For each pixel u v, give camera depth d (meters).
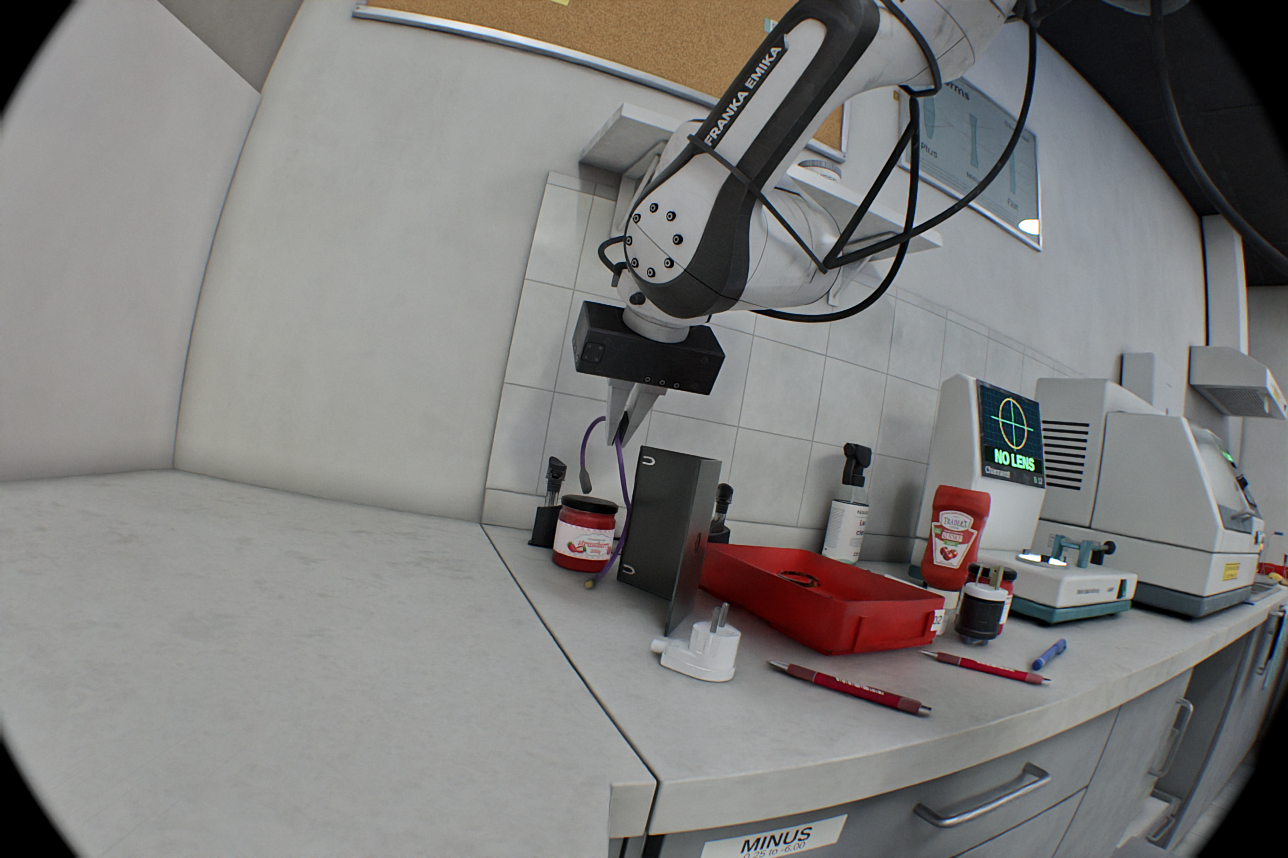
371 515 0.759
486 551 0.706
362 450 0.817
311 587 0.440
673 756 0.301
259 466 0.763
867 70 0.316
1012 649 0.572
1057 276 1.350
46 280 0.414
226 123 0.655
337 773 0.216
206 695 0.235
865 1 0.293
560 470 0.796
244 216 0.729
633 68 0.901
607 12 0.883
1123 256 1.517
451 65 0.817
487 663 0.385
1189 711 0.597
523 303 0.878
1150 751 0.609
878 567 1.056
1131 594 0.764
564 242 0.893
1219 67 1.006
